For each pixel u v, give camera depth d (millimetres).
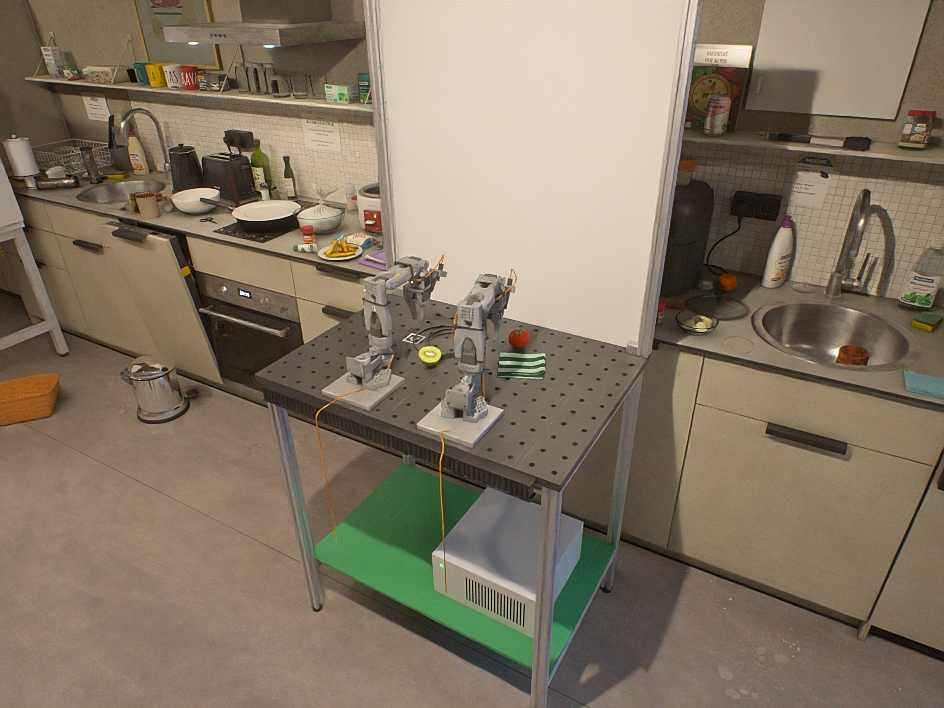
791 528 1913
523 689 1868
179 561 2301
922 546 1737
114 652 1988
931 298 1917
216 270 2743
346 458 2792
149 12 3064
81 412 3121
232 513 2508
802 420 1747
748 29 1917
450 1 1574
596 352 1730
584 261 1701
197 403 3176
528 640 1749
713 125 1936
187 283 2818
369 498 2242
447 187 1818
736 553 2053
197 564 2288
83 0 3276
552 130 1587
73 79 3372
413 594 1886
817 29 1818
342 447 2859
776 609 2096
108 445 2892
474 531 1893
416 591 1895
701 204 1948
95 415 3097
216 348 3008
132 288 3038
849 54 1808
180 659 1965
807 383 1695
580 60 1479
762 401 1780
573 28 1455
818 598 1975
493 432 1427
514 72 1571
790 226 2038
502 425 1449
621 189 1564
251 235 2618
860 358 1851
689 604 2116
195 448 2866
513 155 1670
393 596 1881
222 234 2648
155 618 2094
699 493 2021
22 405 2995
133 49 3254
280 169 3107
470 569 1770
